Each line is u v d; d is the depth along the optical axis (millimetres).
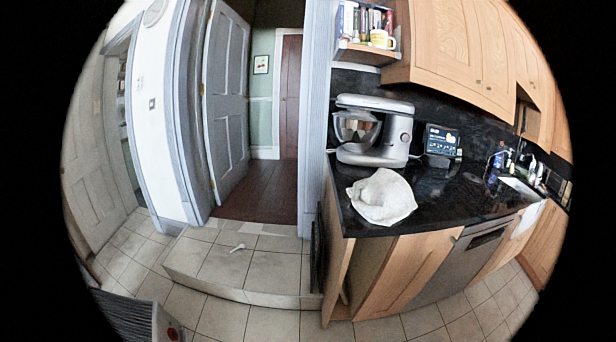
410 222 405
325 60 773
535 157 937
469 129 913
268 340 662
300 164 1021
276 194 1803
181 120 894
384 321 791
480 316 548
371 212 413
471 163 999
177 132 902
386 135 765
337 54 655
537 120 558
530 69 351
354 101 675
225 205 1536
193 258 908
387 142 750
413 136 944
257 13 1795
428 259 493
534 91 420
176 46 657
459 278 637
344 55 668
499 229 514
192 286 843
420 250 465
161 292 712
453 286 677
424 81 528
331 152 923
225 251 1036
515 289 541
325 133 955
